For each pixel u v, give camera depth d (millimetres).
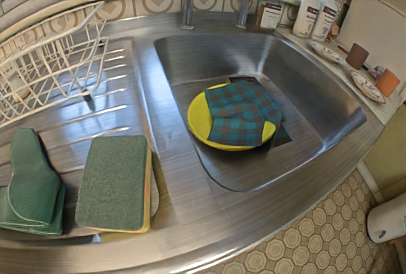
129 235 125
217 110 433
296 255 762
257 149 395
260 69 605
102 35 405
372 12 418
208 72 544
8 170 139
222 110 432
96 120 214
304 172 178
